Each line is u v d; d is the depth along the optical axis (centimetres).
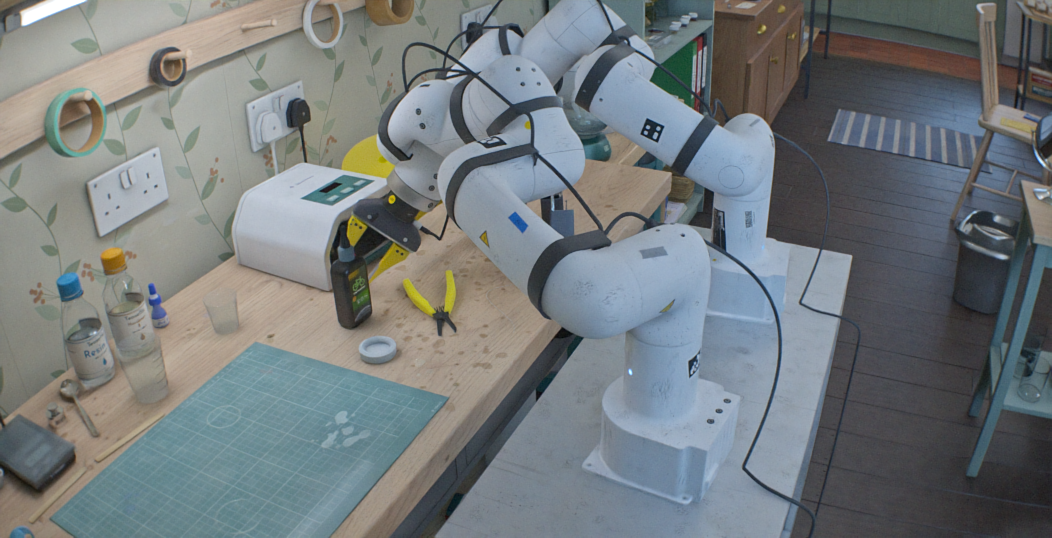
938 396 218.2
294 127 144.6
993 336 196.4
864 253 296.0
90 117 103.6
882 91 485.8
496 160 83.1
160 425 91.9
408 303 116.3
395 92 173.0
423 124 98.8
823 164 374.8
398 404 95.9
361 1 152.7
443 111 98.3
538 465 91.9
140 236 117.2
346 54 155.0
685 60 279.8
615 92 101.3
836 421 212.2
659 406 84.8
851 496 186.6
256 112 134.7
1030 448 193.2
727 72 308.9
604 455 90.7
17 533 68.6
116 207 111.6
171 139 119.3
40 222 98.8
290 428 92.0
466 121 95.1
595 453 92.7
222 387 98.9
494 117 91.3
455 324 111.3
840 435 207.0
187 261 127.7
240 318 113.5
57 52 95.1
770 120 372.0
